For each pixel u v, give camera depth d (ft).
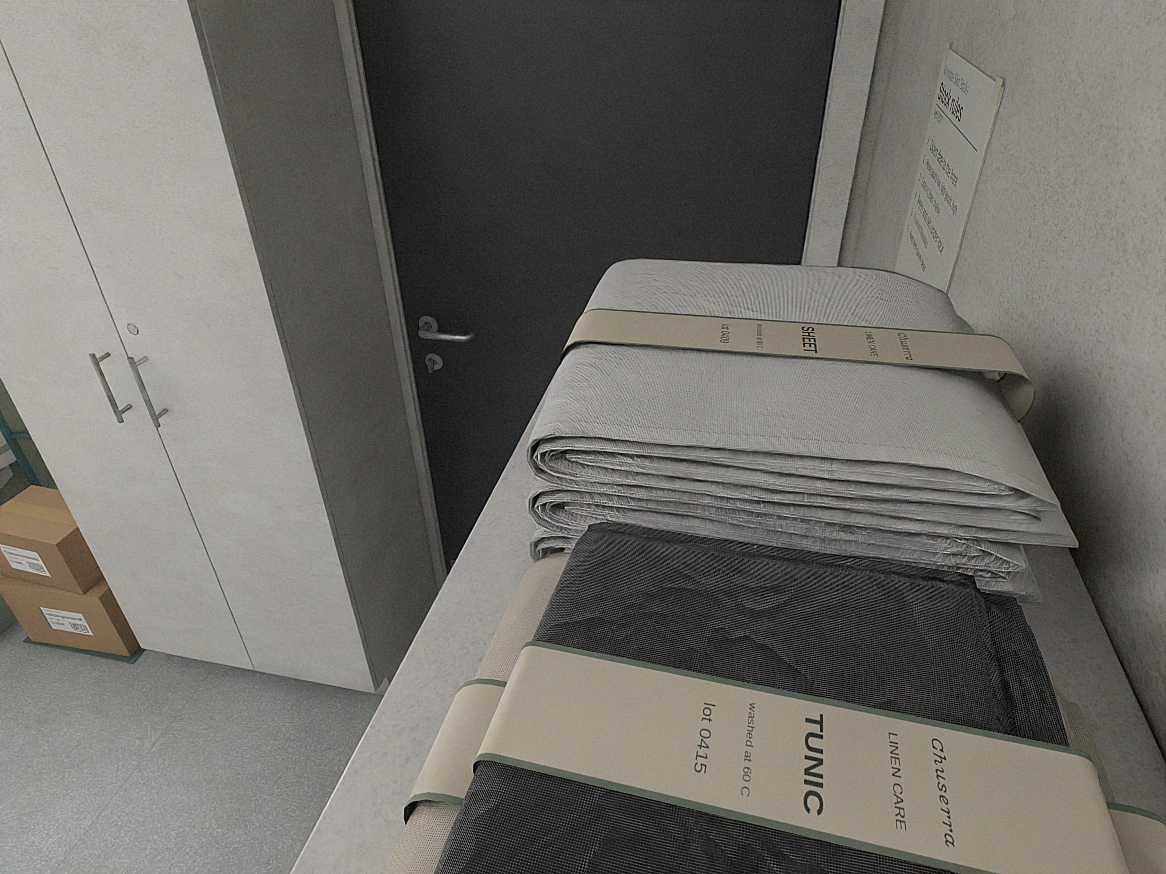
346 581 6.000
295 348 4.947
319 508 5.567
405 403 6.671
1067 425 1.552
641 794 0.712
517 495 1.635
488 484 7.047
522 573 1.434
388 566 6.726
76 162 4.380
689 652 0.855
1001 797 0.703
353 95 5.243
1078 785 0.712
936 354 1.370
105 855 5.929
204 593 6.506
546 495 1.294
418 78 5.123
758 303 1.570
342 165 5.254
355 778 1.088
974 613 0.899
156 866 5.852
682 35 4.621
